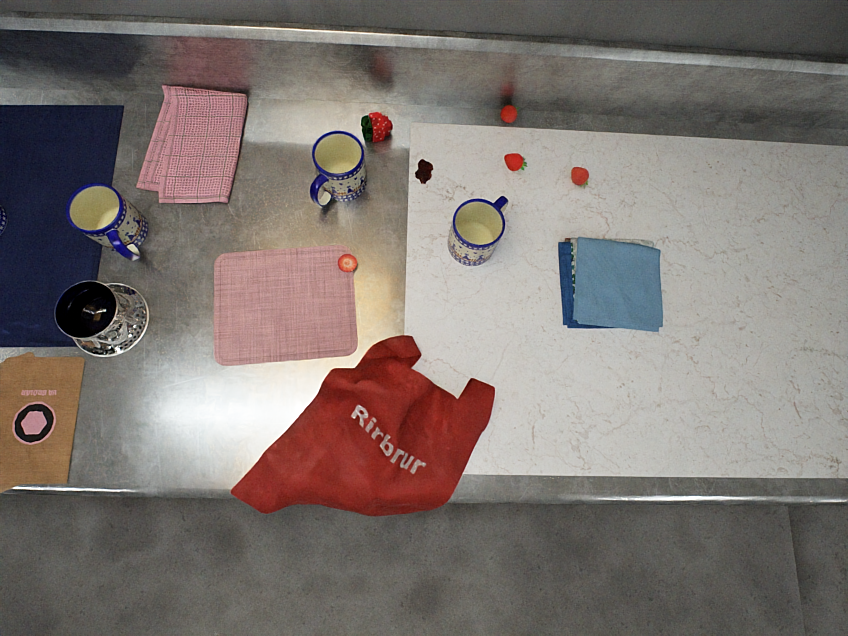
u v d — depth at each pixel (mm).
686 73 880
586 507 1688
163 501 1625
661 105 967
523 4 779
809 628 1628
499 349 868
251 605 1563
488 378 855
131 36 821
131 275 869
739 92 924
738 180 977
